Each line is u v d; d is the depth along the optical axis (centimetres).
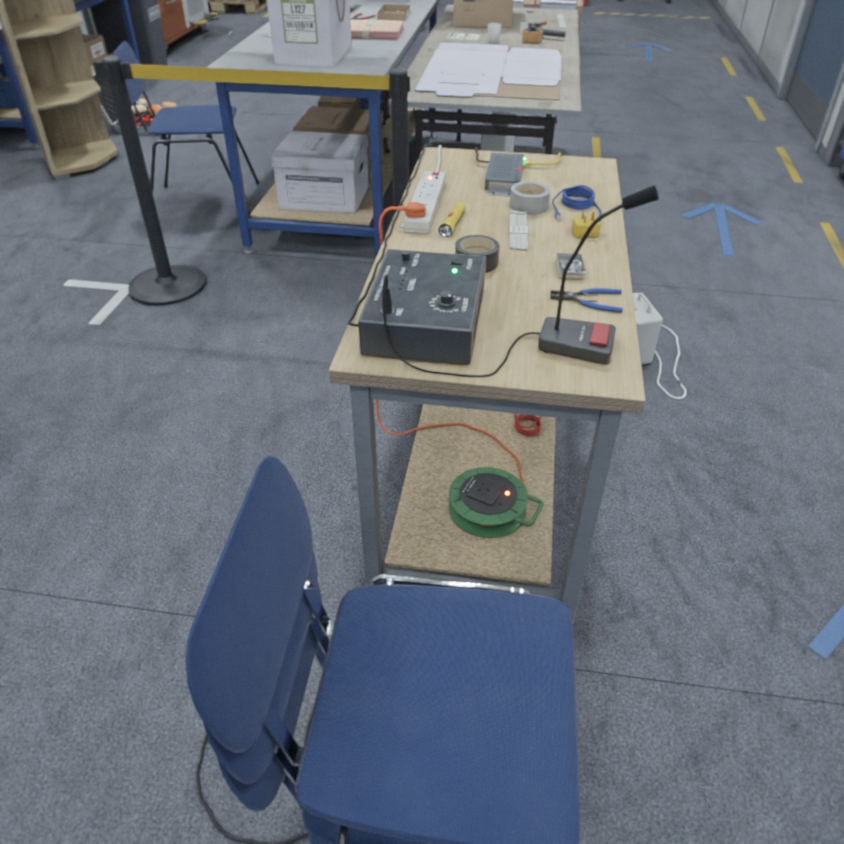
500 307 159.1
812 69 492.4
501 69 323.9
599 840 155.1
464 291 147.6
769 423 259.1
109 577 207.0
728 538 218.8
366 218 342.2
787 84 532.6
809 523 223.4
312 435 253.4
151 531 220.1
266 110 515.0
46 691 180.4
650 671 185.4
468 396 140.5
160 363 285.1
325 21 288.7
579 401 137.2
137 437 252.2
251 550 97.2
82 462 242.7
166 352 290.7
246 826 156.9
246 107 520.0
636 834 156.0
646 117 507.2
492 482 201.1
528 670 114.8
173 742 170.9
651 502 229.9
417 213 183.8
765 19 598.6
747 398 269.9
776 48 562.8
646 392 272.3
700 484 236.0
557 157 225.5
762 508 228.1
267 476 104.4
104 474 238.4
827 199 405.1
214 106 378.3
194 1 654.4
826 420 260.5
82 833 155.5
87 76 431.4
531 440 225.0
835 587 205.2
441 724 108.0
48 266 343.7
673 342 297.3
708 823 157.6
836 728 173.8
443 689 112.2
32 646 190.0
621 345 148.3
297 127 361.8
